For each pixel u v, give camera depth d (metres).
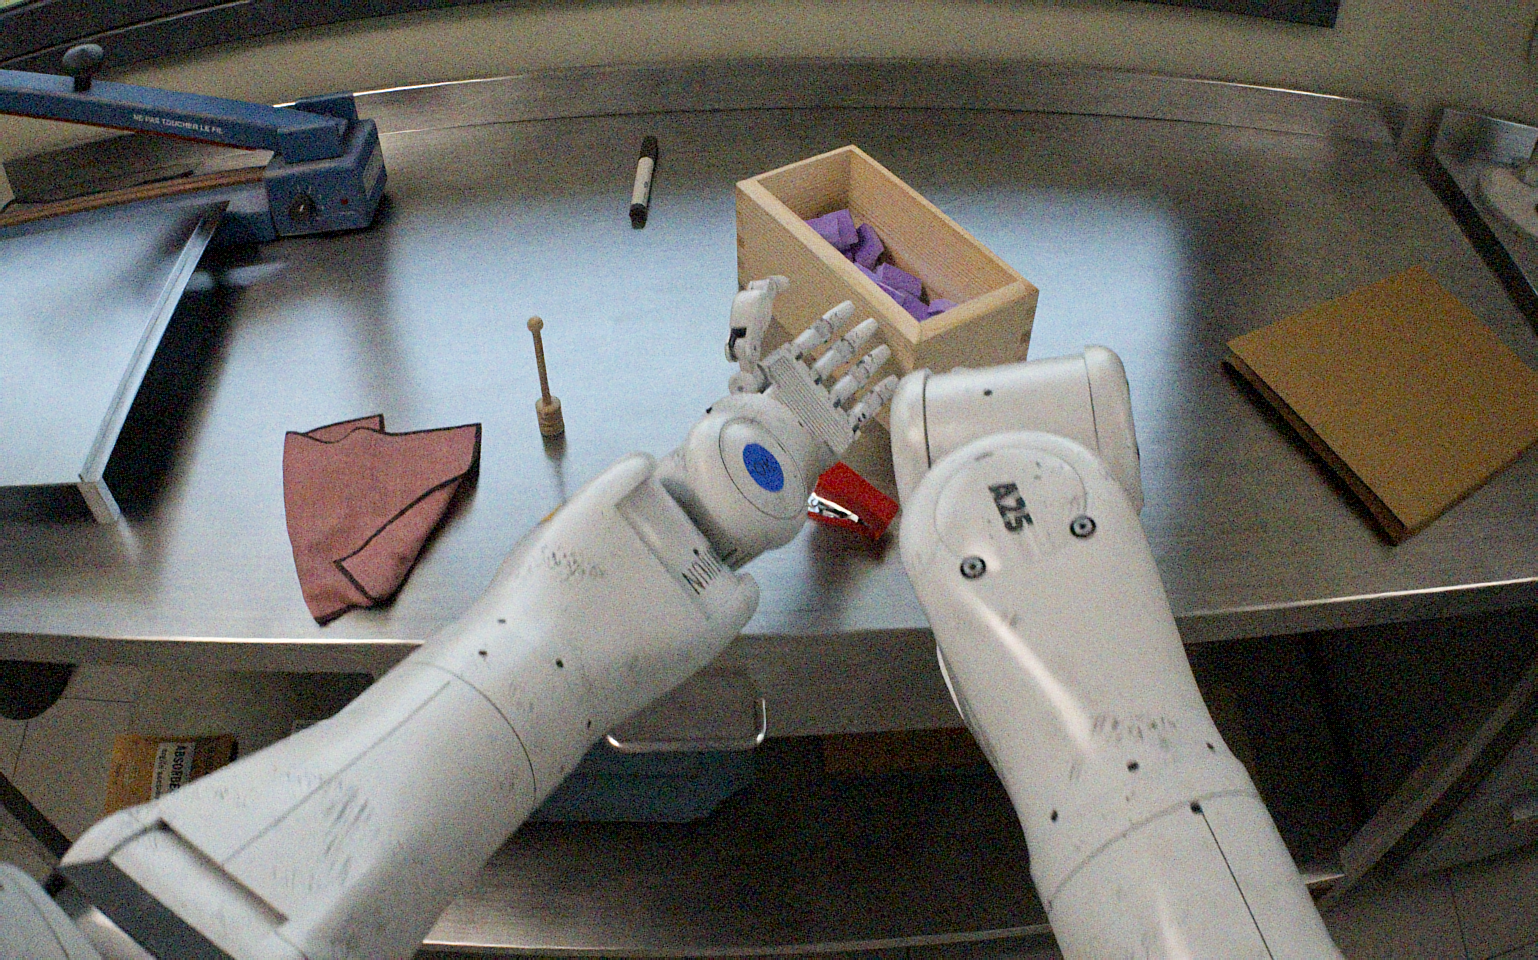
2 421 0.826
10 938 0.200
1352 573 0.795
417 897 0.361
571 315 0.987
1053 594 0.371
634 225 1.074
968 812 1.424
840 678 0.825
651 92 1.198
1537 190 1.165
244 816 0.334
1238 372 0.942
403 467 0.868
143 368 0.863
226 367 0.954
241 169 1.076
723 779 1.448
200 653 0.770
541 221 1.083
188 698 1.520
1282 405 0.912
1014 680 0.364
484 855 0.406
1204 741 0.338
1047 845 0.340
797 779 1.461
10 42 1.040
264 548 0.816
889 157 1.155
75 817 1.576
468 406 0.914
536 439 0.889
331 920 0.314
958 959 1.482
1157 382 0.932
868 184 0.966
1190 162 1.171
